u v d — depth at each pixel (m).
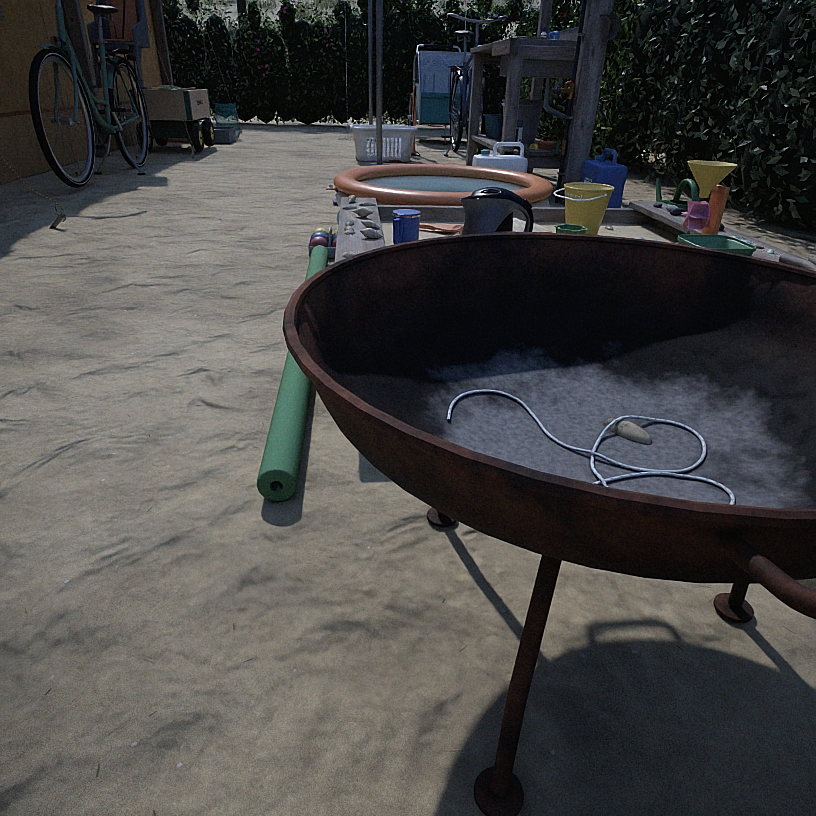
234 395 1.332
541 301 0.869
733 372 0.747
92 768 0.610
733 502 0.566
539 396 0.769
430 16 8.420
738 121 3.176
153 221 2.869
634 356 0.816
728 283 0.791
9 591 0.815
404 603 0.816
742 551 0.305
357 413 0.392
